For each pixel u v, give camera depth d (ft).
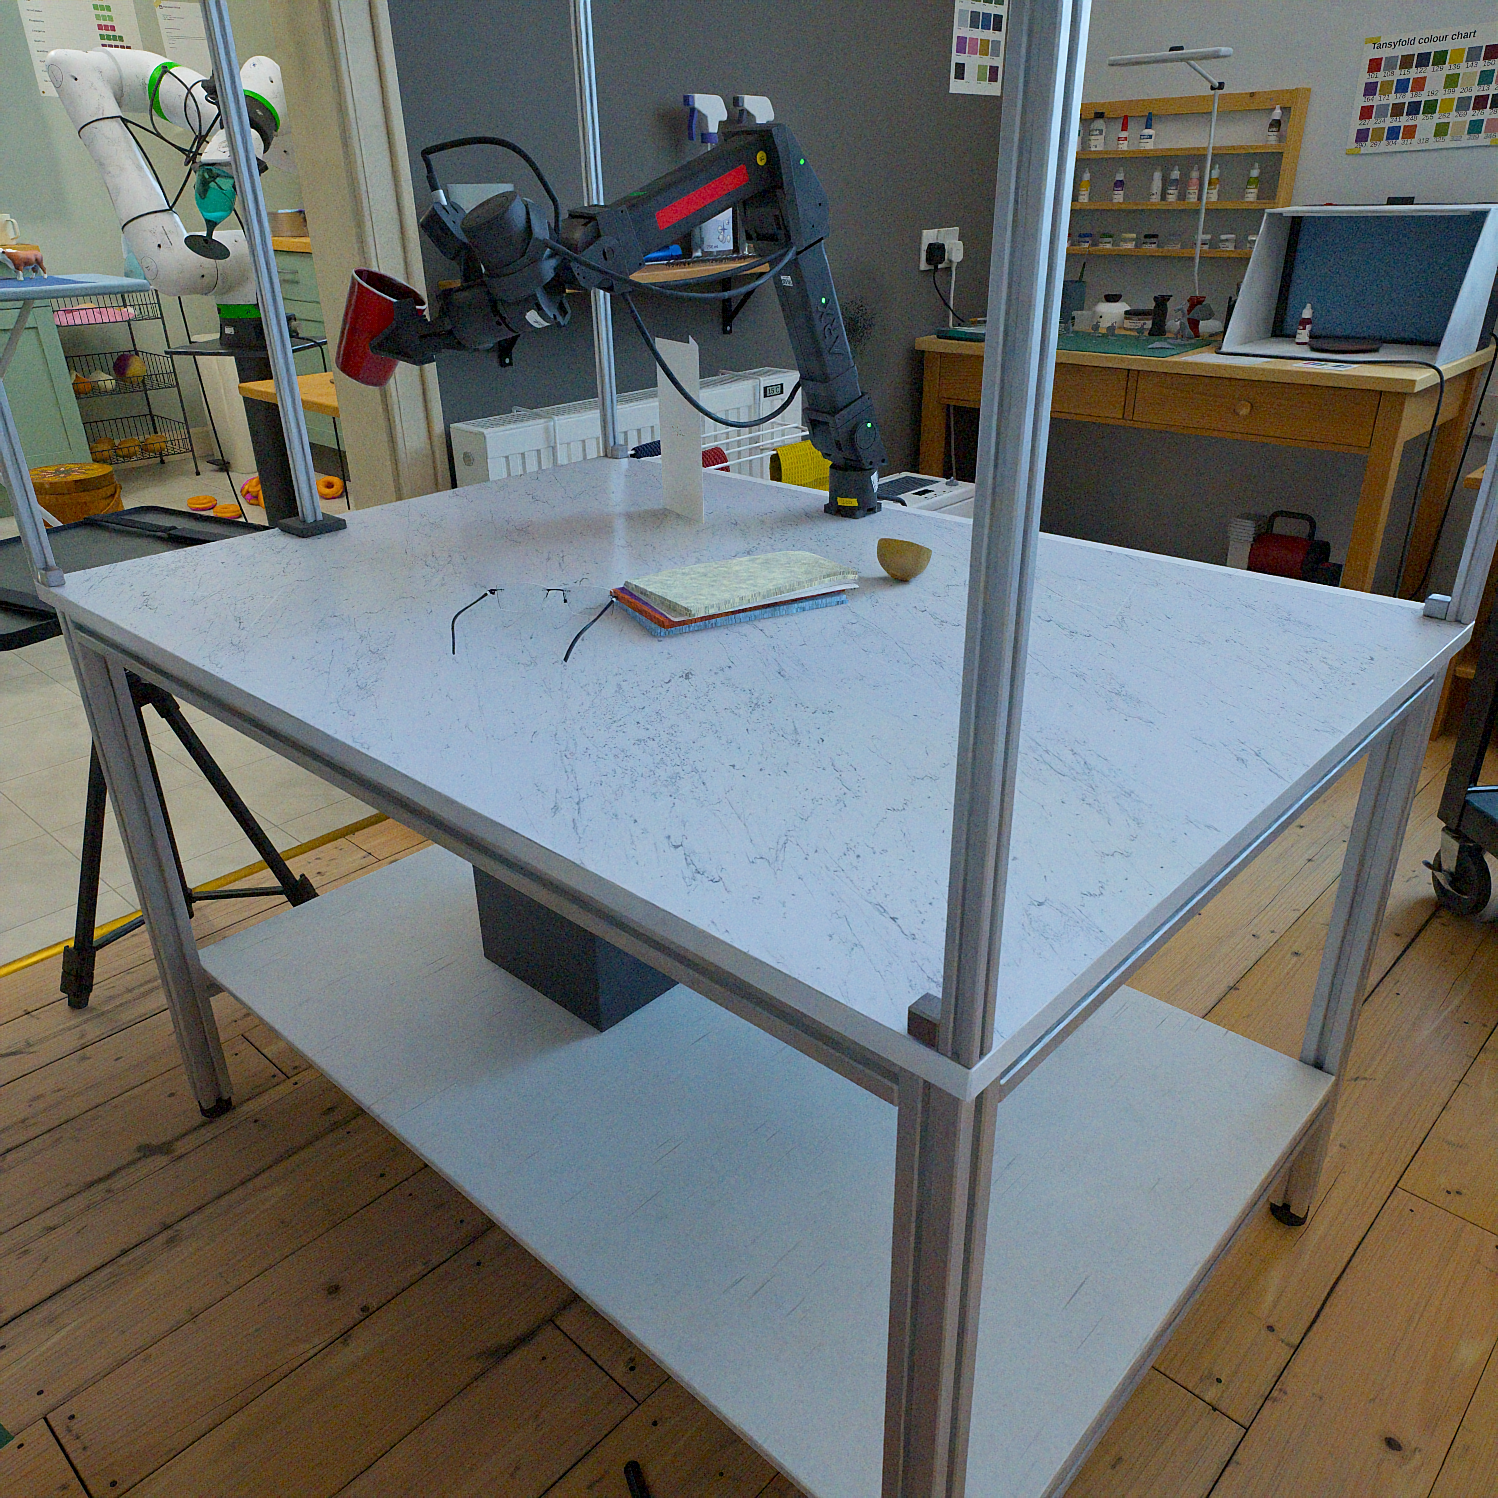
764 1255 3.708
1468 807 6.402
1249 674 3.384
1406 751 3.839
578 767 2.943
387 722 3.206
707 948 2.317
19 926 6.807
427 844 7.529
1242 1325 4.352
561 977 4.734
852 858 2.531
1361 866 4.091
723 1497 3.828
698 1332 3.473
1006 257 1.437
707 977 2.421
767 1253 3.714
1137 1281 3.605
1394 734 3.875
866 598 4.045
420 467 6.758
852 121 8.517
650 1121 4.232
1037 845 2.565
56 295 10.369
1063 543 4.571
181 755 8.755
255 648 3.724
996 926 1.854
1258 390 8.016
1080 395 8.877
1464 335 7.825
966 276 9.988
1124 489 10.587
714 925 2.317
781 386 8.119
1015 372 1.476
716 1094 4.347
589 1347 4.311
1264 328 8.811
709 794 2.802
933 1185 2.144
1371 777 3.939
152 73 9.112
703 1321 3.504
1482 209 7.475
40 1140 5.304
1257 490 9.812
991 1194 3.909
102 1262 4.709
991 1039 1.960
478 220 3.660
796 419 8.330
